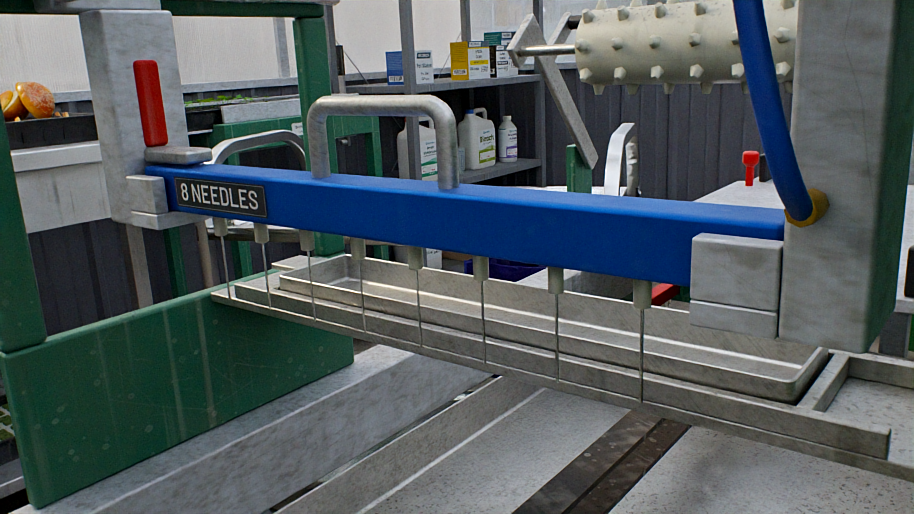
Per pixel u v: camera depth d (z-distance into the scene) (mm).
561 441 678
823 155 186
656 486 602
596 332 386
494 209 262
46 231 2375
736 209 225
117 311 2591
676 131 3353
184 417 487
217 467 480
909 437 274
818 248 191
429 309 385
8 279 394
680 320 363
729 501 578
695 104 3280
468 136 3420
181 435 487
